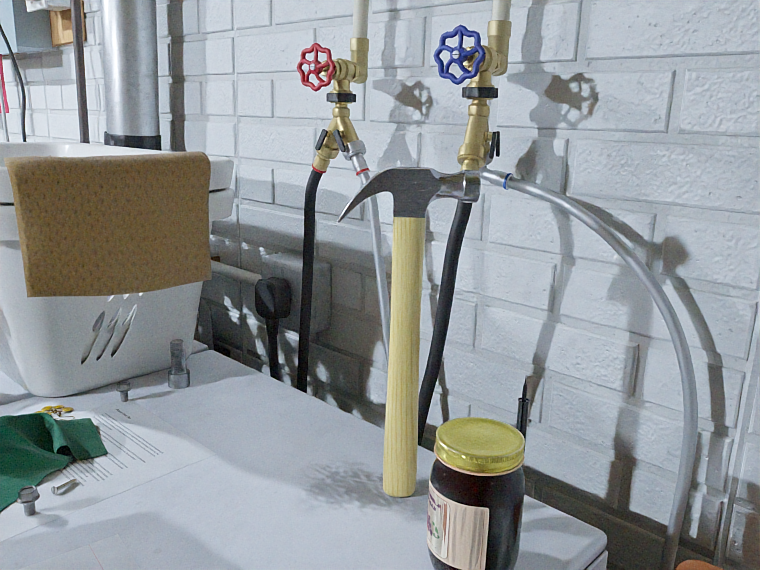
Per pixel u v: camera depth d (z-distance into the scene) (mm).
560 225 803
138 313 903
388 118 967
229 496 662
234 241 1300
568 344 822
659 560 786
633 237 743
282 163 1161
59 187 738
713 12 650
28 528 602
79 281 771
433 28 885
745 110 645
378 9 945
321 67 831
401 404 640
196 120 1328
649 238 731
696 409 686
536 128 809
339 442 777
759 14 624
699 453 731
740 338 682
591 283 787
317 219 1121
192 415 835
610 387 793
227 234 1318
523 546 597
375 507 650
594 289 786
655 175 715
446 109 893
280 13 1092
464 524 517
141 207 808
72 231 757
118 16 1229
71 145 1306
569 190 792
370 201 895
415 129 941
